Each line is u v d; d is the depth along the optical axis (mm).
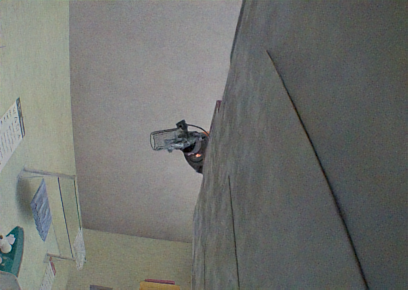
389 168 116
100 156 2532
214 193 515
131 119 2317
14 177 1439
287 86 248
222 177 468
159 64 2054
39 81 1590
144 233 3140
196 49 1990
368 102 136
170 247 3147
